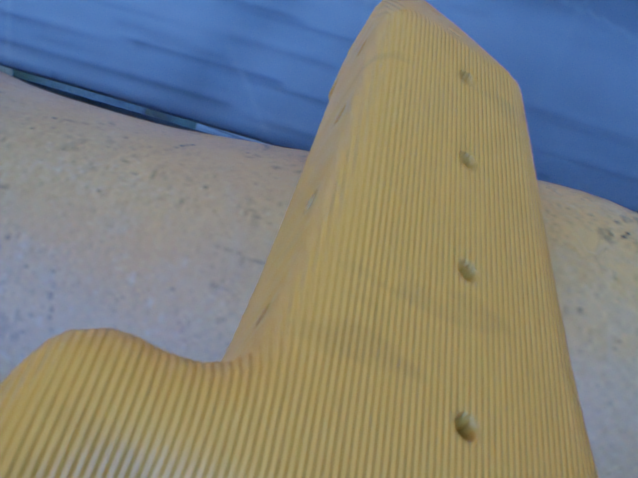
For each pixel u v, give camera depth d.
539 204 0.053
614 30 0.098
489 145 0.053
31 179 0.070
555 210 0.072
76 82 0.114
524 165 0.054
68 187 0.070
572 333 0.064
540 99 0.102
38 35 0.113
